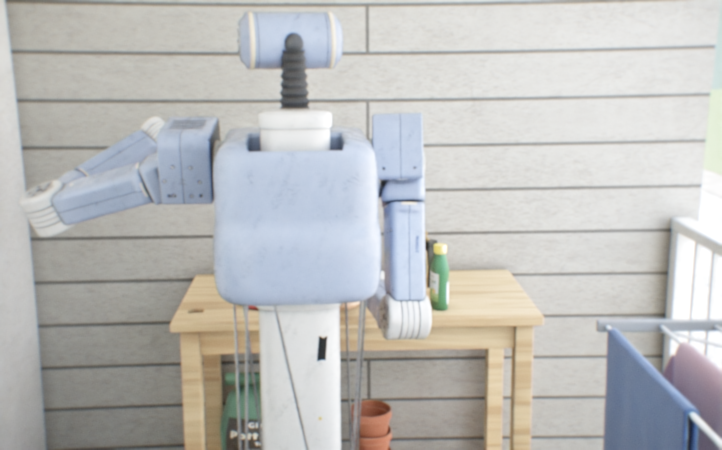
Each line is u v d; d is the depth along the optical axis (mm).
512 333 2279
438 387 2761
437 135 2589
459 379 2758
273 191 1633
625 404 1774
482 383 2764
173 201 1832
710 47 2567
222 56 2516
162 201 1832
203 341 2251
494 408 2702
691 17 2547
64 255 2623
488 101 2574
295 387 1765
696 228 2516
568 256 2685
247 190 1629
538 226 2661
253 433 2445
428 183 2619
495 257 2677
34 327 2642
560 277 2699
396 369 2743
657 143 2621
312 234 1645
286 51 1818
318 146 1682
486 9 2518
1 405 2389
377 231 1686
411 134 1837
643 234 2679
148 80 2523
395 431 2787
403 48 2531
